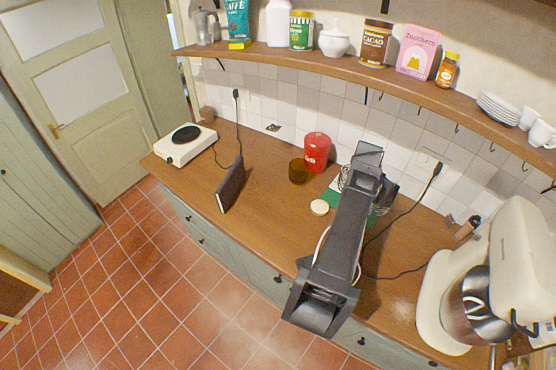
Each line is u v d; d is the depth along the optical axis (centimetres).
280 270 60.6
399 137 65.4
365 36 43.9
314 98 77.0
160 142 95.3
